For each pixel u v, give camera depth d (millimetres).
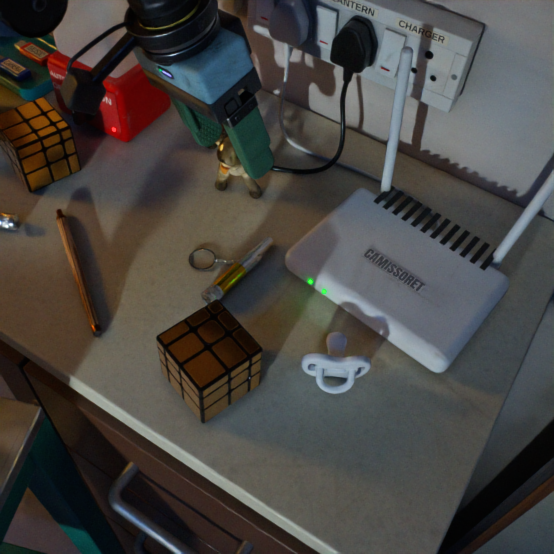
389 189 596
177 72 466
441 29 522
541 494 676
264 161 552
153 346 516
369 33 556
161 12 432
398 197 593
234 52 458
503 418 912
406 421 491
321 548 439
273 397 496
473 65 567
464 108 603
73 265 549
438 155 658
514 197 641
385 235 564
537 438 900
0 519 455
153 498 600
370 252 551
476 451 479
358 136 688
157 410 483
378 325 517
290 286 561
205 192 623
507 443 950
